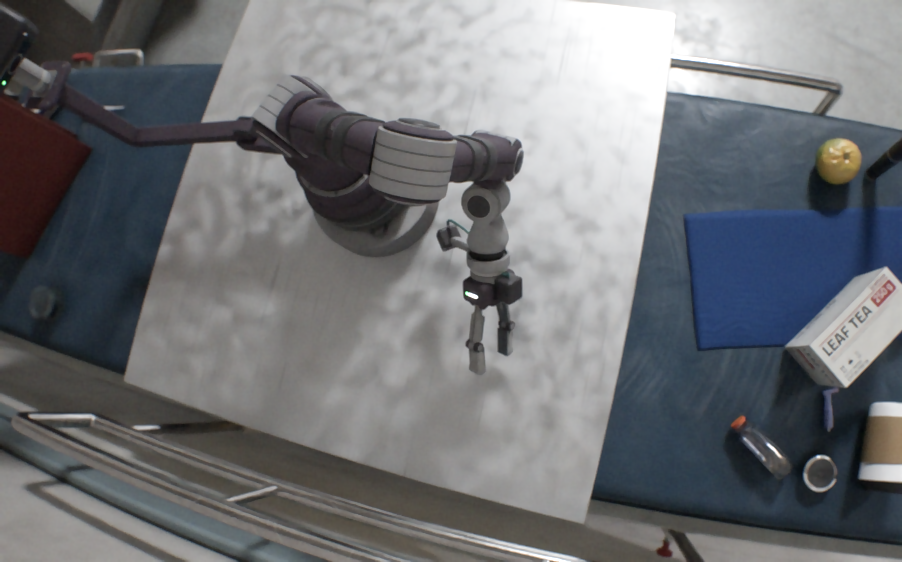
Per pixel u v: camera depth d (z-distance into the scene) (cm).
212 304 80.7
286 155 53.8
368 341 74.6
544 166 74.5
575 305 70.1
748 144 71.4
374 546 78.2
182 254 83.6
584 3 78.4
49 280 91.3
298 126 47.3
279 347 77.1
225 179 84.6
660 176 72.9
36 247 93.7
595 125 74.3
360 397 73.3
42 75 55.4
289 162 58.6
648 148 72.2
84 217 92.2
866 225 65.6
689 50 156.8
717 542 114.5
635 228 70.5
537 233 72.9
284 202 81.5
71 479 67.5
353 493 106.2
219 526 65.2
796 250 67.1
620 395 68.5
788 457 62.8
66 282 90.2
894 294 55.5
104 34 149.7
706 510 64.2
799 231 67.4
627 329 70.0
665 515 71.6
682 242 70.7
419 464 70.0
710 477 64.5
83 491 67.5
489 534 96.4
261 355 77.4
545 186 74.0
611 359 67.9
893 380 61.6
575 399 67.9
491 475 68.0
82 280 89.4
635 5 163.2
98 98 97.7
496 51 79.5
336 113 45.2
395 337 74.0
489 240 57.0
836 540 65.9
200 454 64.7
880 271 56.5
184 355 80.0
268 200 82.1
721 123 72.6
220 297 80.6
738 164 71.1
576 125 74.8
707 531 70.0
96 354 85.9
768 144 70.8
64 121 98.8
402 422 71.6
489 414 69.6
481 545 55.8
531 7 79.9
